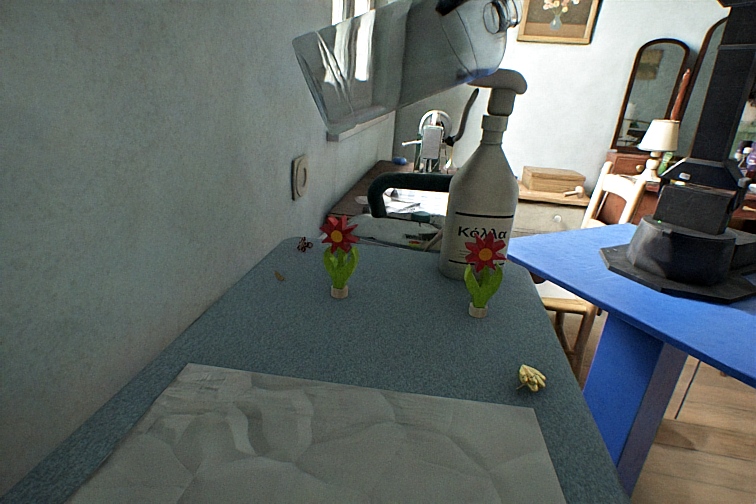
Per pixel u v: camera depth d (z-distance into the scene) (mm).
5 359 300
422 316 460
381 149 2075
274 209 774
